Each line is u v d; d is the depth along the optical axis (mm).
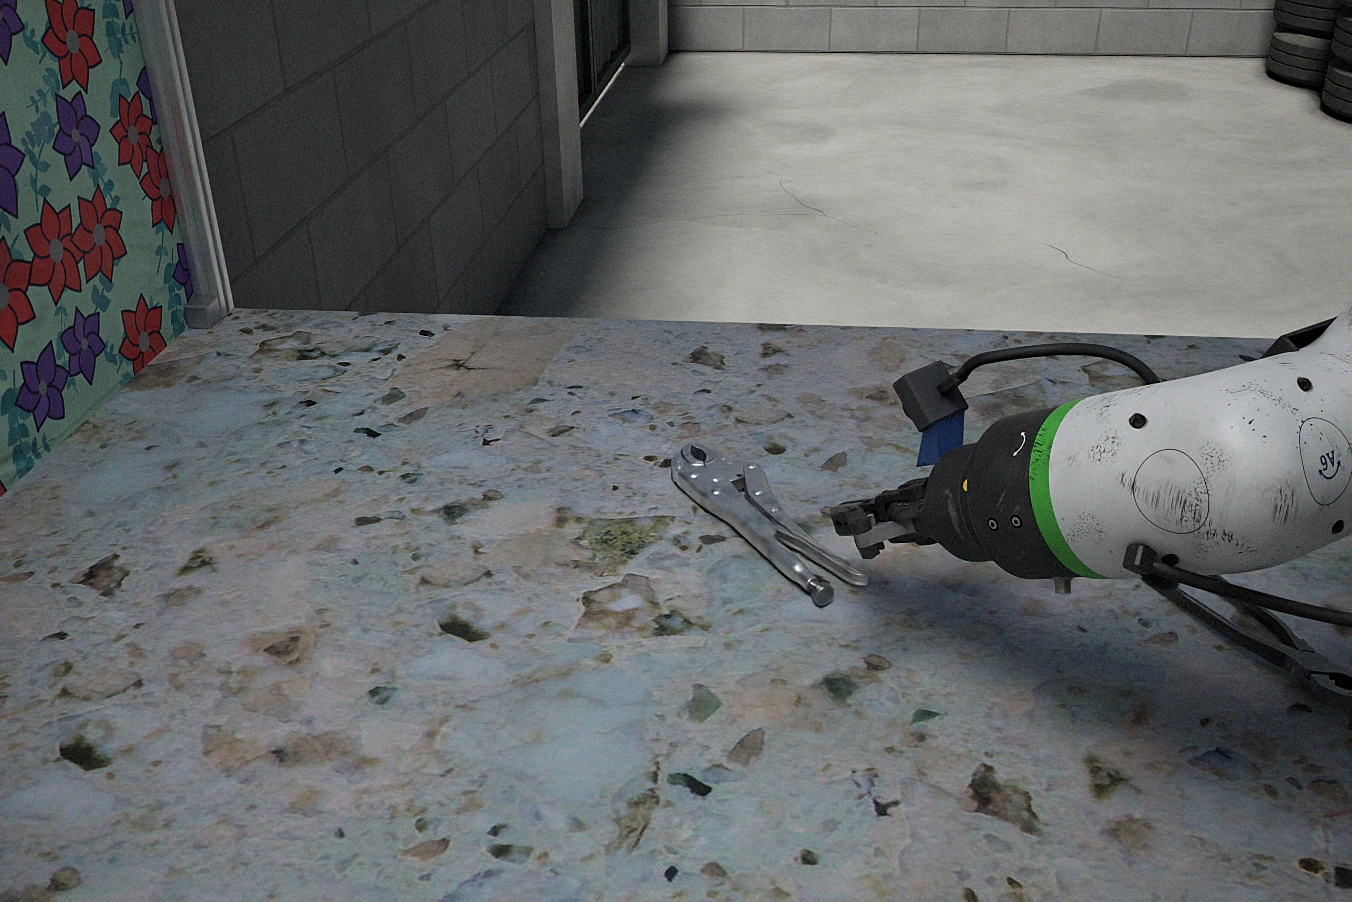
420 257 2606
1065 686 839
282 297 1950
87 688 854
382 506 1054
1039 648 875
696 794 759
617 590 944
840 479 1080
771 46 5888
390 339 1352
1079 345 739
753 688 843
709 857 716
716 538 1003
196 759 792
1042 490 688
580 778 772
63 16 1138
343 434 1166
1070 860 709
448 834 734
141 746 803
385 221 2390
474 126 2958
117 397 1241
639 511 1040
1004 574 953
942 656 869
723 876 703
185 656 883
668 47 5945
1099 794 753
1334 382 636
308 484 1087
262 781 774
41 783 775
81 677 864
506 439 1152
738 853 718
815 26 5822
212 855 722
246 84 1798
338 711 830
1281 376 631
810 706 826
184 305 1380
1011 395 1213
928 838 725
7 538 1020
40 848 729
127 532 1025
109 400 1236
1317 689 805
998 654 870
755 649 879
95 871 713
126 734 813
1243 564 621
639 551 989
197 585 958
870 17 5774
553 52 3538
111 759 793
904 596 931
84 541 1014
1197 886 691
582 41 4683
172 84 1285
